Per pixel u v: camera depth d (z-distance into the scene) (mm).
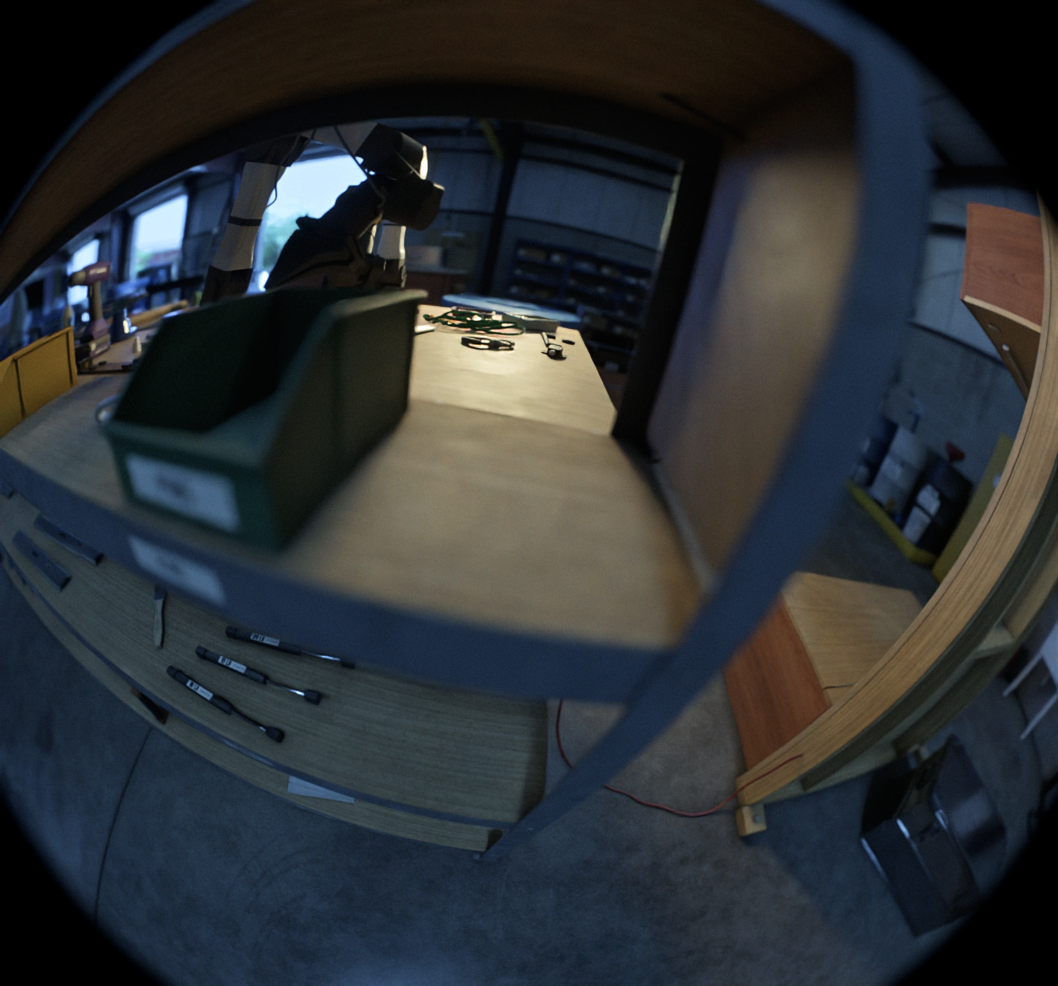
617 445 338
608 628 164
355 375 195
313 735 399
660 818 785
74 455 161
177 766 557
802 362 123
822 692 745
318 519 183
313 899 443
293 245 359
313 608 159
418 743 434
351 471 223
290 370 292
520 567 186
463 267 8119
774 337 143
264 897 391
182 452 123
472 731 467
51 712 364
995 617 359
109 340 533
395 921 462
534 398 465
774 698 928
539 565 190
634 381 326
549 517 226
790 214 118
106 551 163
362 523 189
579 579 187
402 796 368
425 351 579
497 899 564
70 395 244
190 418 199
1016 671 1075
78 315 3251
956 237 1616
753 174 143
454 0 58
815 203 97
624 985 354
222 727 353
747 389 167
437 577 170
